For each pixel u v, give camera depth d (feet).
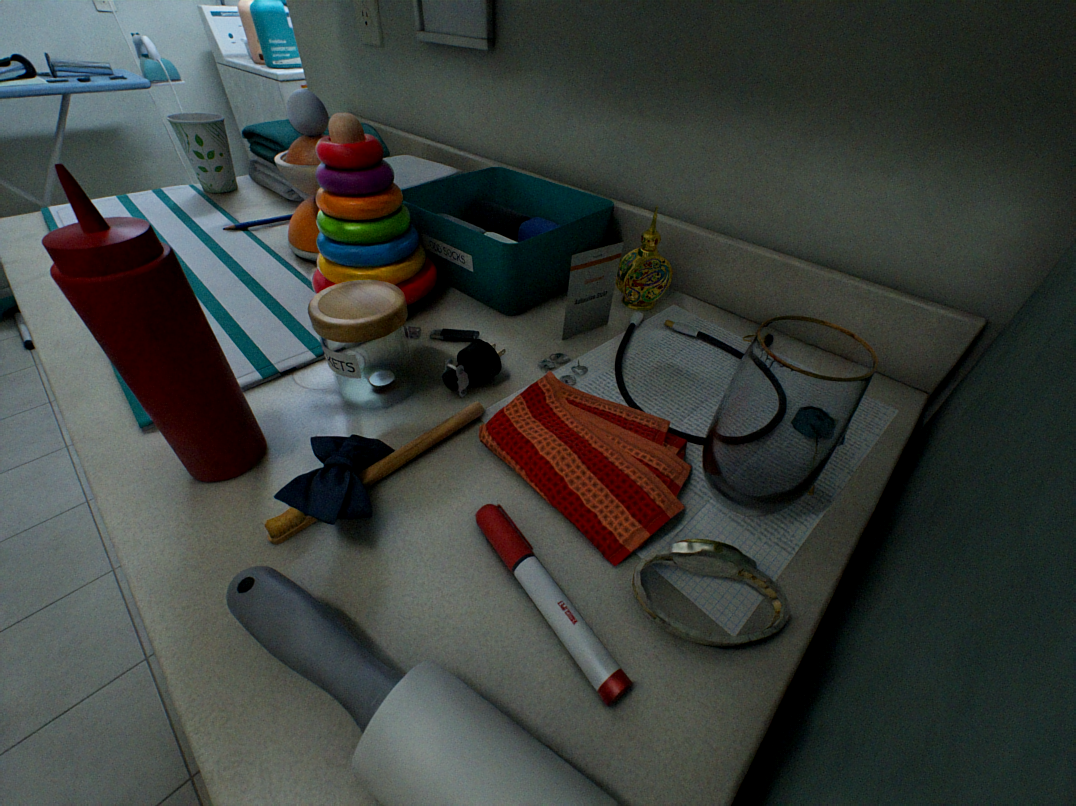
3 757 3.010
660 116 1.714
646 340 1.646
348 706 0.694
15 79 5.490
